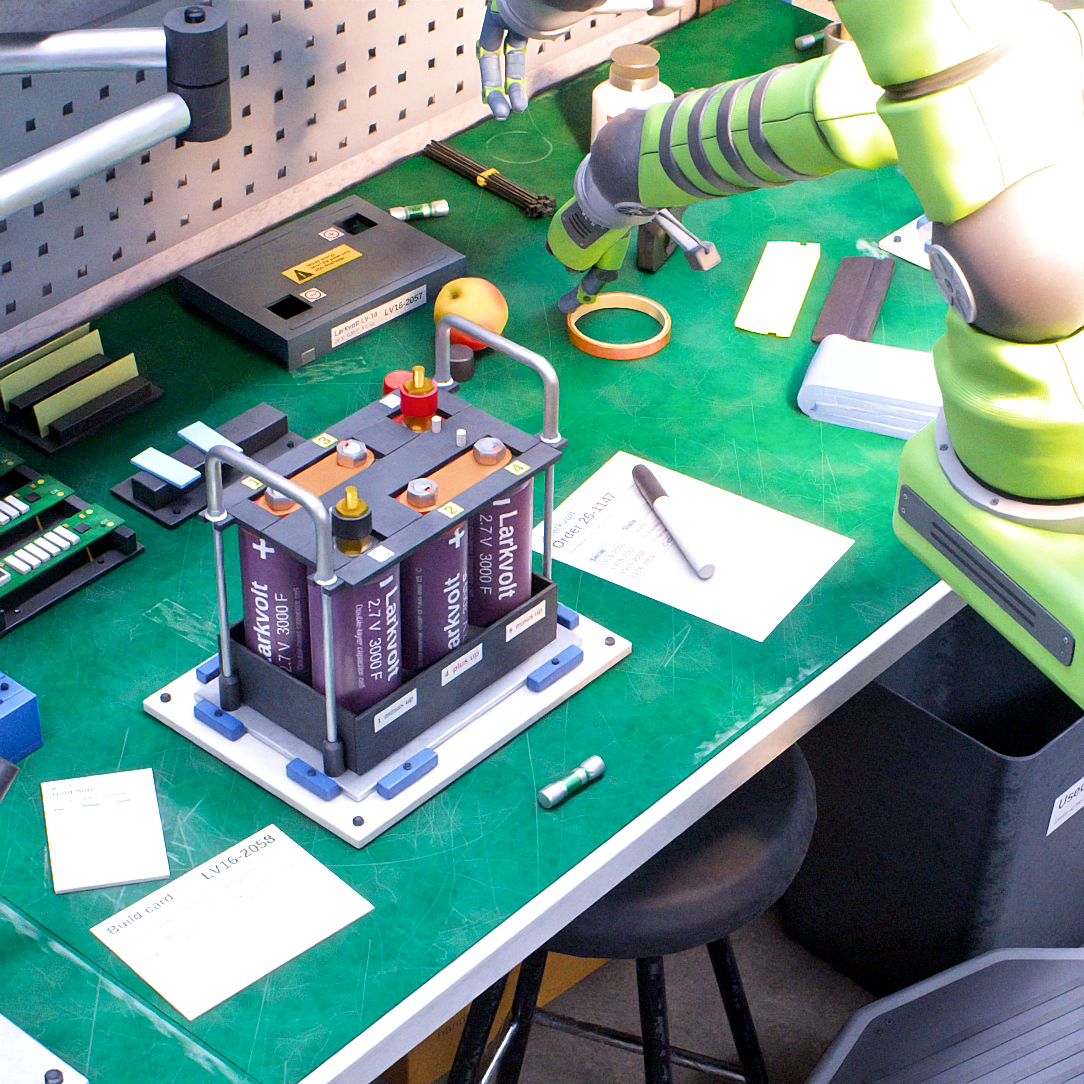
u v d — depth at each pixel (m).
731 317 2.260
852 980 2.834
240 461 1.650
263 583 1.734
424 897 1.712
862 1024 2.429
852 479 2.097
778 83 1.772
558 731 1.844
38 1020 1.604
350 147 2.369
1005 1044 2.424
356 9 2.286
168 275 2.322
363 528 1.680
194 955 1.654
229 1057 1.596
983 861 2.580
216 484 1.682
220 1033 1.610
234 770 1.786
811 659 1.925
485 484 1.751
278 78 2.248
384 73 2.358
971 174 1.513
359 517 1.674
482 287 2.156
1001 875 2.593
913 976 2.754
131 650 1.870
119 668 1.855
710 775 1.826
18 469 1.983
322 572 1.654
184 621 1.899
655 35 2.747
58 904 1.679
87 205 2.134
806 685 1.906
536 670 1.858
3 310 2.112
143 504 1.990
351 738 1.750
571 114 2.510
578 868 1.747
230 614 1.909
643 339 2.223
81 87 2.065
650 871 2.002
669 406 2.152
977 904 2.623
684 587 1.975
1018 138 1.504
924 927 2.697
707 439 2.121
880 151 1.729
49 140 2.064
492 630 1.818
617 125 1.929
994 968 2.496
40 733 1.780
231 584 1.935
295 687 1.762
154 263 2.300
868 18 1.491
